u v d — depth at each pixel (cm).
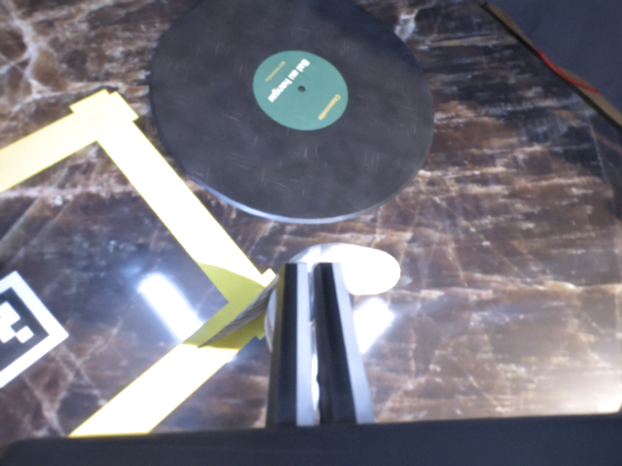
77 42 34.4
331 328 8.4
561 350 33.3
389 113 38.2
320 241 32.5
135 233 29.8
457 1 46.2
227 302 29.3
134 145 32.1
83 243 28.8
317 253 11.9
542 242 36.8
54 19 34.8
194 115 34.0
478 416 30.1
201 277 29.6
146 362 26.9
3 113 31.0
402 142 37.3
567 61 44.8
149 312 28.1
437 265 33.8
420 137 37.9
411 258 33.5
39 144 30.7
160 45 35.8
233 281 29.9
